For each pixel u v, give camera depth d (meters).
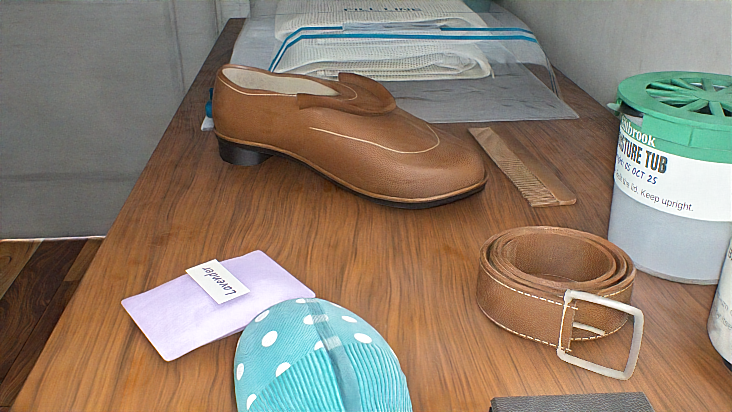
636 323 0.324
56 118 1.999
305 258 0.452
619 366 0.351
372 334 0.293
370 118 0.525
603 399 0.277
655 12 0.686
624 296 0.361
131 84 1.970
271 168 0.589
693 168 0.381
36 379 0.345
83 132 2.026
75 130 2.021
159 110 2.012
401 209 0.516
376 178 0.512
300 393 0.265
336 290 0.418
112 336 0.377
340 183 0.537
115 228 0.492
